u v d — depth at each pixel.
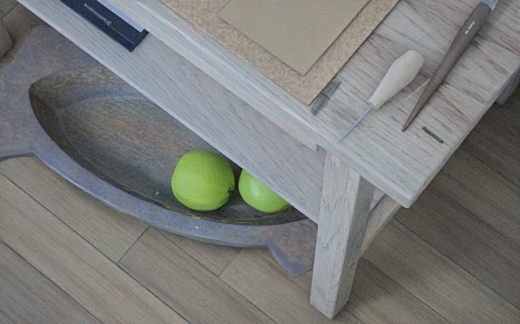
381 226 1.647
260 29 1.099
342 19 1.102
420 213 1.836
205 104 1.690
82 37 1.733
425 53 1.095
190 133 1.876
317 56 1.088
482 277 1.796
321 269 1.570
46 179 1.862
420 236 1.822
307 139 1.194
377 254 1.811
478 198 1.844
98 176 1.780
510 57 1.093
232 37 1.098
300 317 1.775
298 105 1.076
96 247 1.819
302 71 1.082
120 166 1.855
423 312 1.776
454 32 1.103
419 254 1.811
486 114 1.899
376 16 1.106
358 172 1.076
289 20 1.102
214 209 1.786
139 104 1.895
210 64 1.116
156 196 1.835
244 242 1.732
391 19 1.109
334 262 1.498
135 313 1.779
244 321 1.773
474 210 1.837
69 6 1.743
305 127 1.076
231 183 1.779
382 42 1.100
